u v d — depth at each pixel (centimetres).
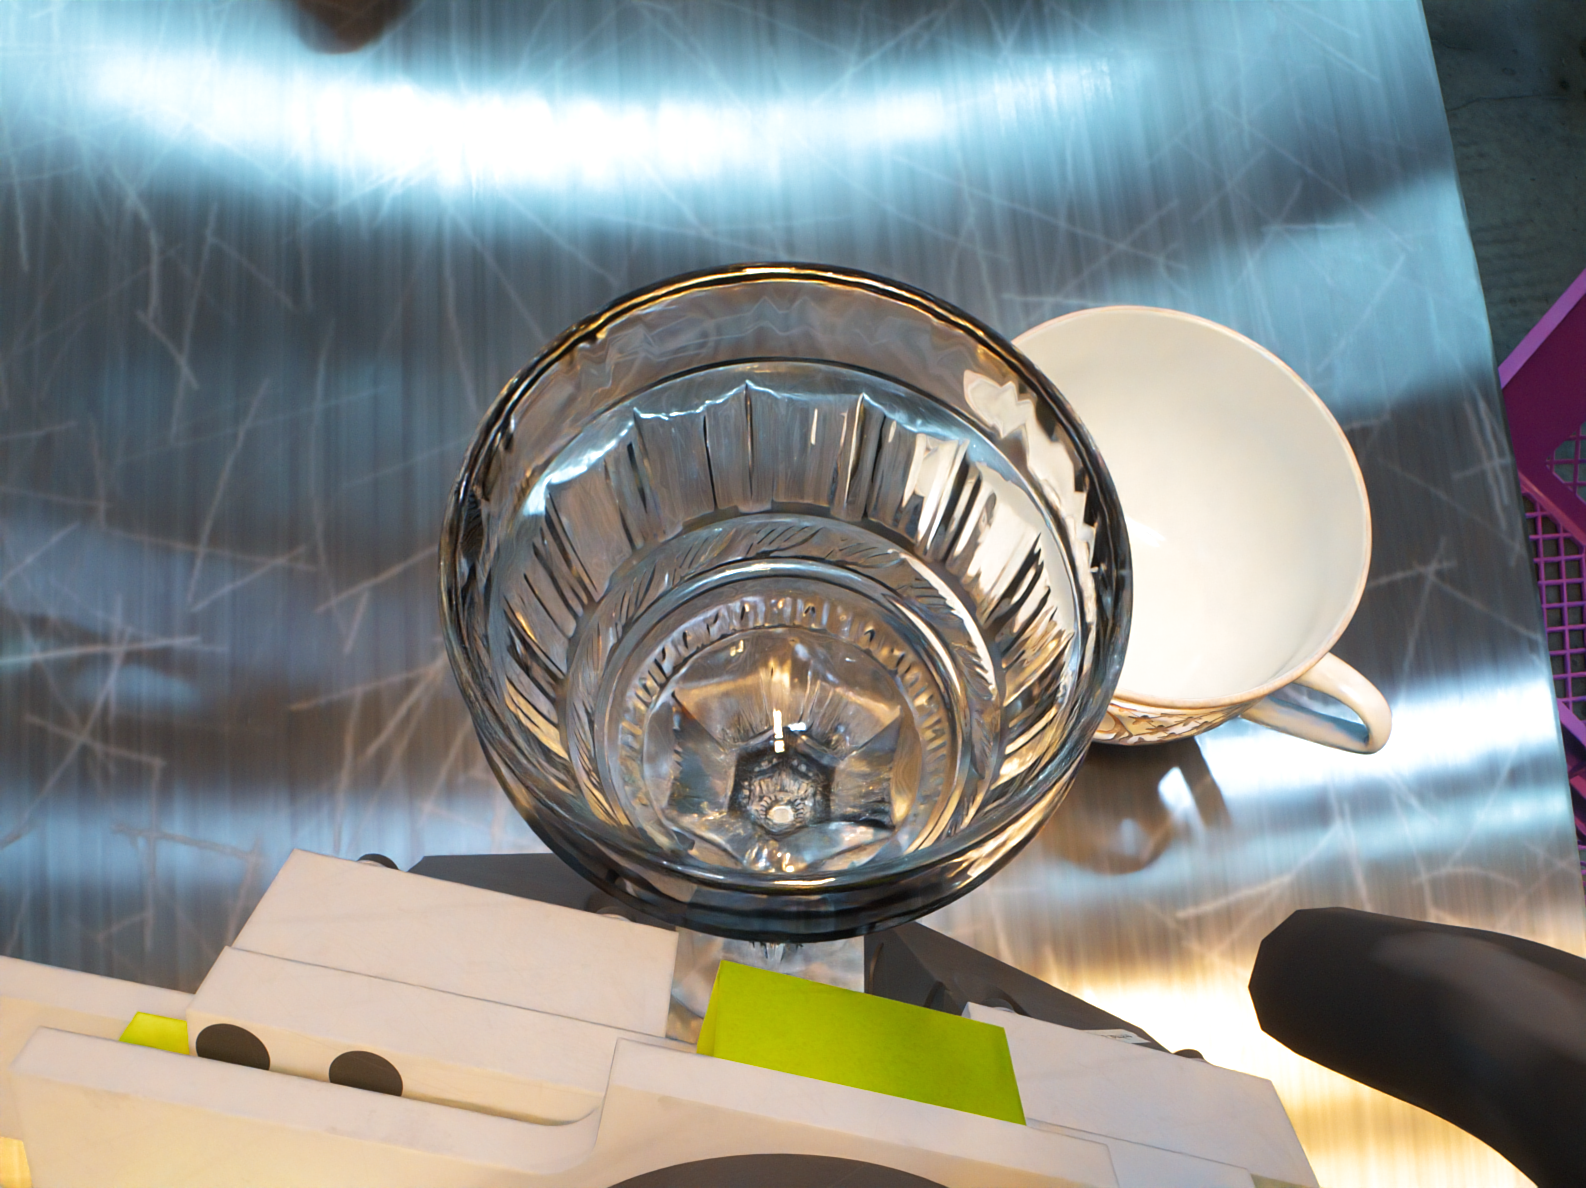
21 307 24.2
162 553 24.4
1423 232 27.0
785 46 25.7
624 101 25.4
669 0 25.5
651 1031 11.4
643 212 25.4
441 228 25.0
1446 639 26.8
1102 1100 13.0
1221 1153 13.1
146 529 24.4
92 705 24.2
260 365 24.6
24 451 24.2
